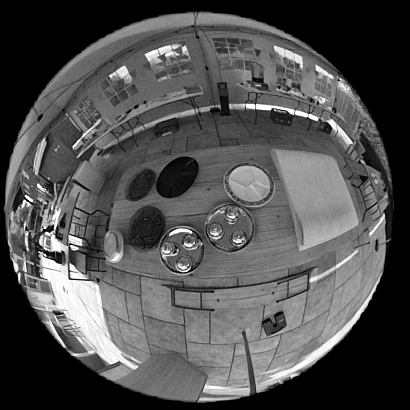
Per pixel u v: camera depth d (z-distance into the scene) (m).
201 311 0.924
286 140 1.525
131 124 2.434
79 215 1.983
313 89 0.843
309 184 0.445
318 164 0.455
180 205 0.570
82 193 2.312
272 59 0.646
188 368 0.445
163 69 1.211
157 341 0.774
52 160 2.024
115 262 0.479
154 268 0.476
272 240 0.421
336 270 0.627
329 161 0.431
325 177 0.428
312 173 0.458
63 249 0.885
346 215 0.291
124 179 0.756
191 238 0.444
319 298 0.586
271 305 0.787
